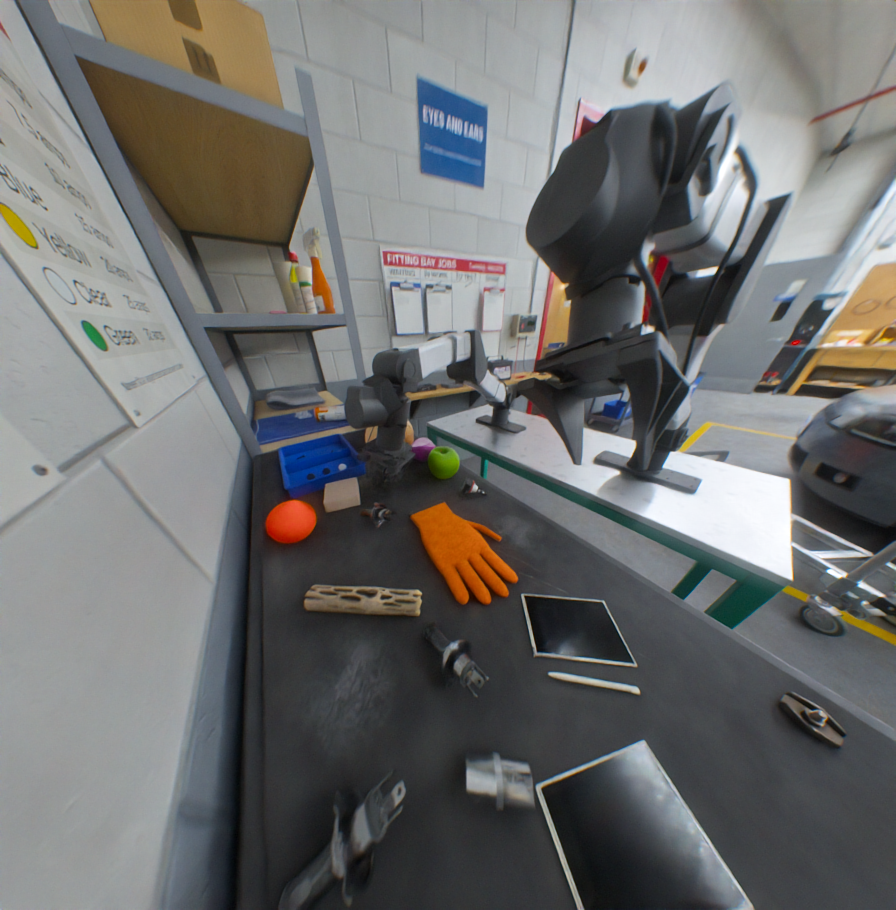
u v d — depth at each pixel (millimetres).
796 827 164
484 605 305
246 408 1091
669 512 443
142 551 212
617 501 476
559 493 566
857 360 3773
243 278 1266
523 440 755
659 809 171
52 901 99
